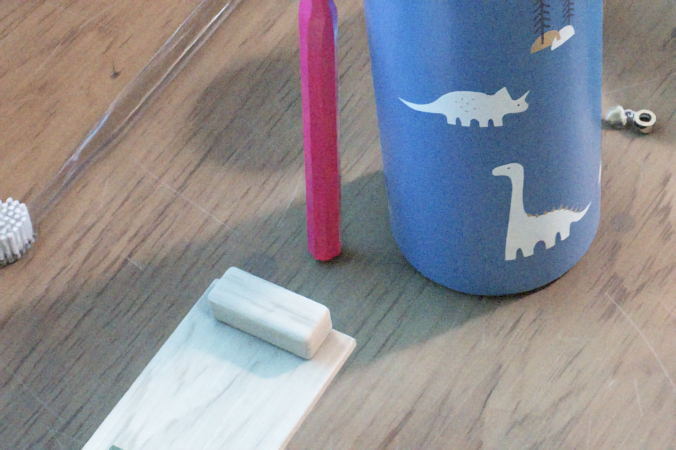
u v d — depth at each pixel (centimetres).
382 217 67.8
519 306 65.2
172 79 72.3
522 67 56.9
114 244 67.3
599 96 61.8
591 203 64.8
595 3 57.9
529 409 62.5
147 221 67.9
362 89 71.8
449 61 56.5
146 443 56.7
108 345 64.6
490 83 57.1
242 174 69.2
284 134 70.4
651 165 69.1
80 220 68.0
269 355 58.6
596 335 64.3
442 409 62.6
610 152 69.5
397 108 59.8
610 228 67.3
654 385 63.0
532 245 63.5
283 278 66.2
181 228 67.7
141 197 68.7
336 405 62.8
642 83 71.7
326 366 58.3
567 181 62.2
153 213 68.2
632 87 71.6
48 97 71.9
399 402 62.8
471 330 64.6
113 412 57.4
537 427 62.1
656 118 70.5
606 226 67.3
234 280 59.0
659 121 70.4
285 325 57.8
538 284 65.3
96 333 64.9
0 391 63.5
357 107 71.2
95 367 64.0
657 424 62.0
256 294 58.6
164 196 68.7
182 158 69.8
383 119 61.5
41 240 67.5
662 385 63.0
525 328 64.6
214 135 70.5
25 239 66.9
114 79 72.4
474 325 64.7
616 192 68.3
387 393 63.0
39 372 63.9
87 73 72.6
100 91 72.0
